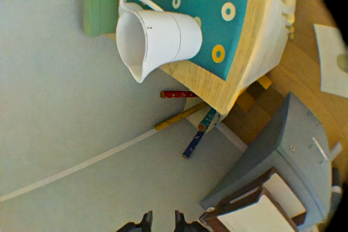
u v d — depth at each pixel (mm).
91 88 559
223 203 432
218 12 120
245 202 259
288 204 212
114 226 583
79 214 595
